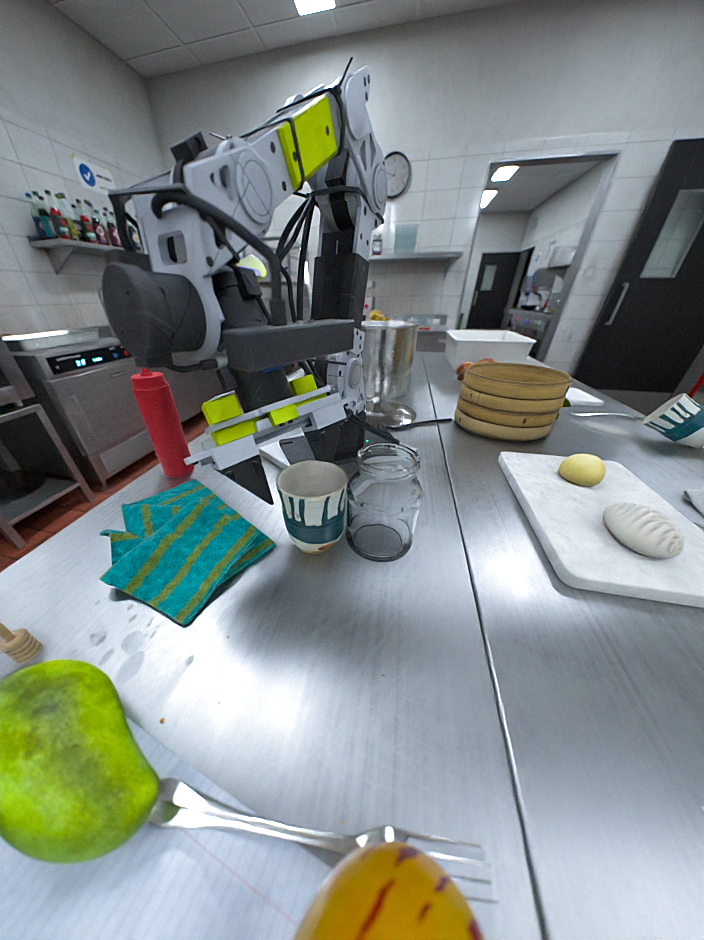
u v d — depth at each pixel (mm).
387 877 108
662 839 155
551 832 160
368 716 211
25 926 134
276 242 3005
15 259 1863
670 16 1768
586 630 261
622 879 145
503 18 1936
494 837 160
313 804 173
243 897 143
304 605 290
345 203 351
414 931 93
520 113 2157
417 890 106
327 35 2150
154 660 246
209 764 189
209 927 135
